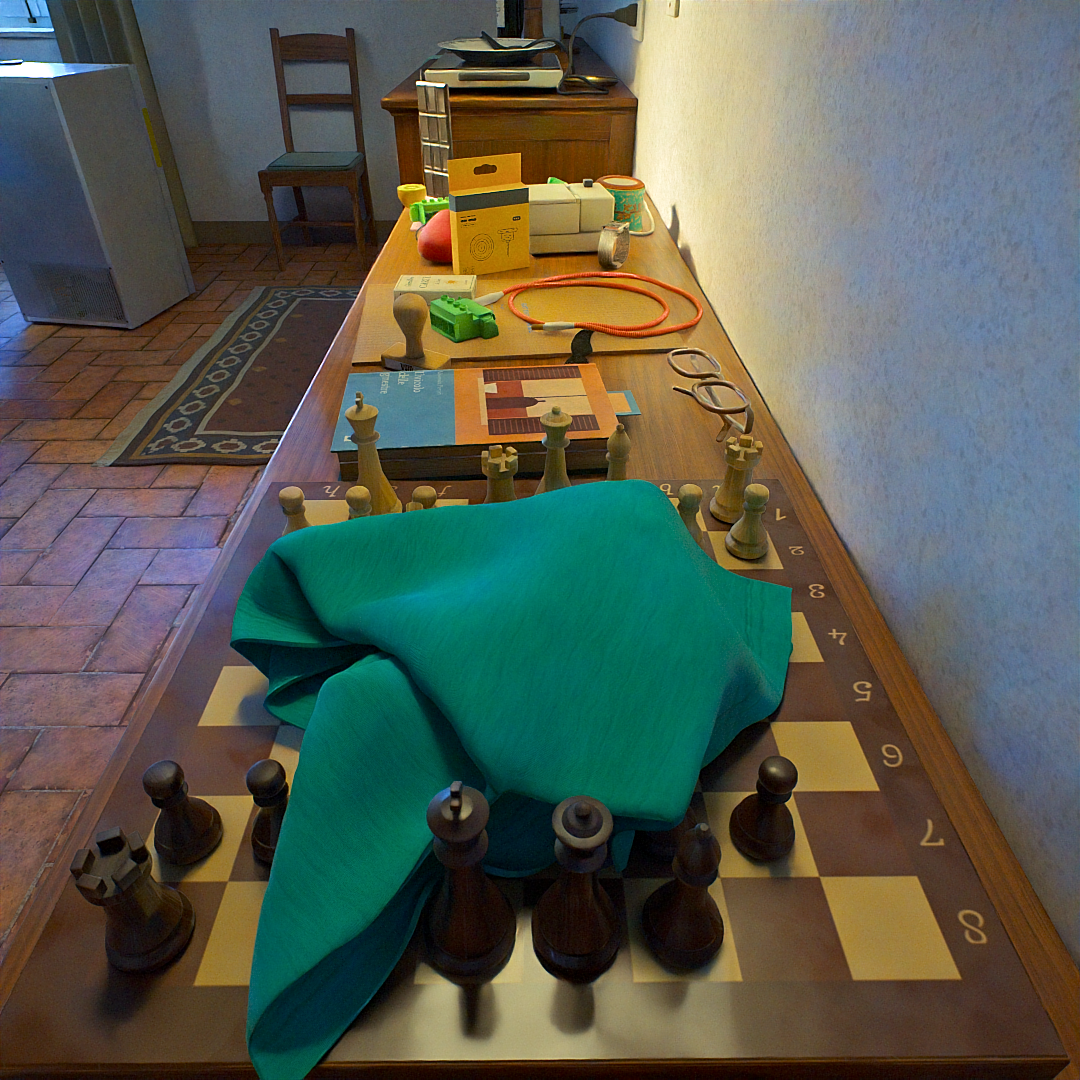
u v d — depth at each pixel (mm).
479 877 254
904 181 432
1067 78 301
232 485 2068
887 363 454
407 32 3427
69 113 2541
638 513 370
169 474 2115
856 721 361
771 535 481
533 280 944
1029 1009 260
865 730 357
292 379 2600
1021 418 330
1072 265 299
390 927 277
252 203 3850
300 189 3720
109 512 1965
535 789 272
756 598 422
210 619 420
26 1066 248
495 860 296
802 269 594
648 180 1356
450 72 1484
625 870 301
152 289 3035
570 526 352
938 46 395
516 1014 259
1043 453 316
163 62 3489
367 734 274
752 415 584
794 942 278
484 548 368
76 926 284
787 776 284
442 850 243
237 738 354
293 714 347
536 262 1019
